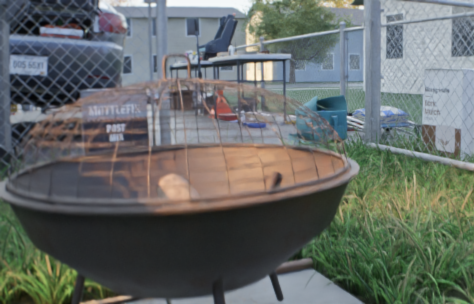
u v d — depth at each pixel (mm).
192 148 1252
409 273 1306
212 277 795
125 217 676
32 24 4941
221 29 7851
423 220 1762
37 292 1183
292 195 752
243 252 764
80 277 1004
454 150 3154
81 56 4318
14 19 2623
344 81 6117
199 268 752
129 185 1174
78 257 727
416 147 3238
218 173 1249
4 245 1394
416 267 1272
